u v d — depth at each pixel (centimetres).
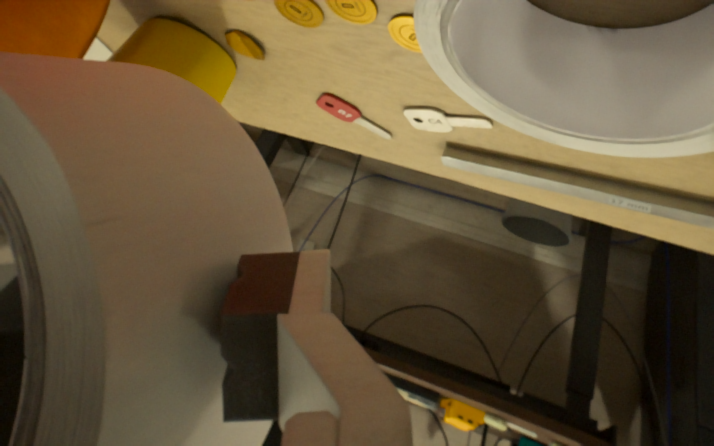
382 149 36.1
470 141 31.2
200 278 8.8
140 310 7.6
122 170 8.5
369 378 6.8
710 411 138.3
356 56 28.1
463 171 34.7
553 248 223.9
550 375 198.7
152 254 8.1
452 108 29.0
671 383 161.6
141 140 9.3
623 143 17.7
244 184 10.7
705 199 27.9
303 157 257.7
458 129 30.6
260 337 8.0
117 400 7.1
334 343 7.3
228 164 10.7
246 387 8.1
